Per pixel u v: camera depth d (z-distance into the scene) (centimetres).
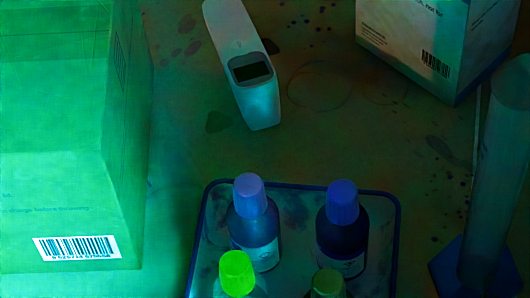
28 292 81.7
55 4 75.0
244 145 87.6
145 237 83.6
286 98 89.9
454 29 80.3
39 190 71.9
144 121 86.1
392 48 88.8
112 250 79.2
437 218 82.5
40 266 81.4
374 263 80.5
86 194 72.3
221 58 88.1
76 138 68.4
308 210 83.3
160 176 86.6
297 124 88.4
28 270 82.0
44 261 80.7
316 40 93.1
